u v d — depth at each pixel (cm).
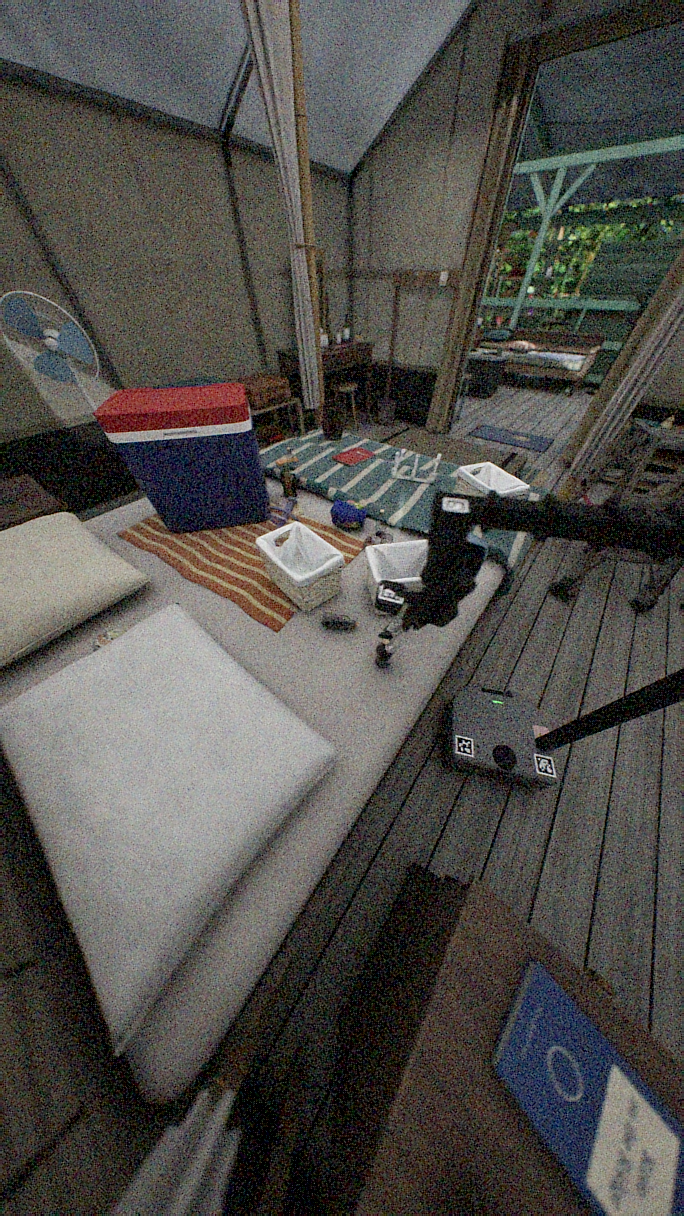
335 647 71.7
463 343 259.5
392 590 45.4
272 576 84.7
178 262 192.0
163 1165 20.4
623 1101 30.9
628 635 141.5
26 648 64.6
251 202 207.0
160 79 147.0
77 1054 32.5
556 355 444.1
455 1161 29.8
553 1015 34.5
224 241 205.5
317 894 57.3
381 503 117.2
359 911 79.3
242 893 42.8
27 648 65.1
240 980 38.2
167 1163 20.8
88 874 35.5
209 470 88.9
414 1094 32.2
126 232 169.1
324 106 190.8
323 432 164.0
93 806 39.0
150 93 150.5
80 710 47.9
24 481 130.9
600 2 144.1
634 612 151.3
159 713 47.6
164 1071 33.3
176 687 50.8
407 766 103.0
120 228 166.9
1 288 146.7
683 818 93.1
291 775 44.9
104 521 109.4
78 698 49.4
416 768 102.6
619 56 254.4
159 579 88.1
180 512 96.6
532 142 368.7
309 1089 61.8
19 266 147.7
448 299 259.3
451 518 35.1
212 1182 22.1
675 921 78.1
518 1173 29.4
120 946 32.8
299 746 47.5
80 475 204.5
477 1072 33.1
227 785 41.8
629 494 123.9
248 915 41.3
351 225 266.5
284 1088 59.2
